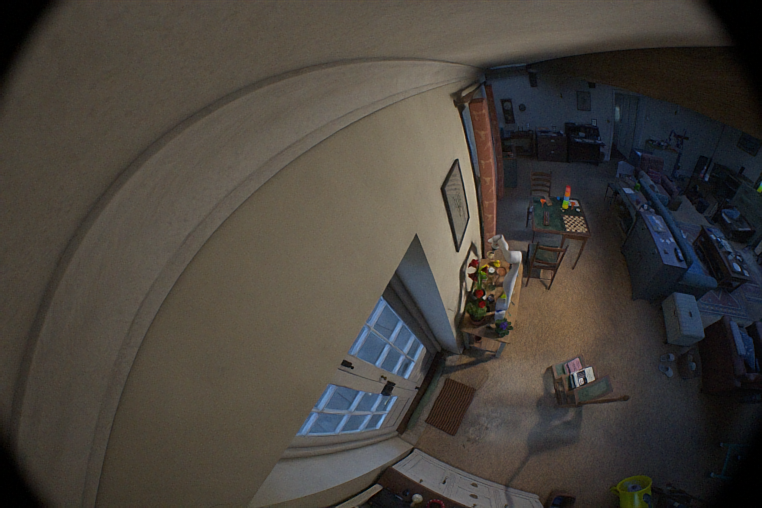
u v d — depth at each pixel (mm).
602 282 1525
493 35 236
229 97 131
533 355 1631
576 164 2991
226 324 267
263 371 325
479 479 949
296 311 385
